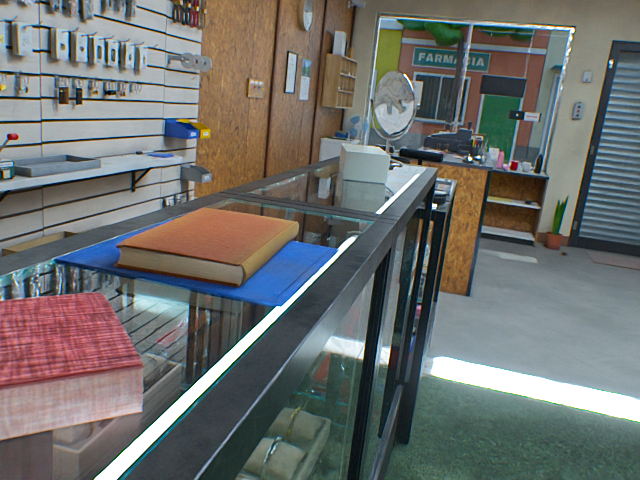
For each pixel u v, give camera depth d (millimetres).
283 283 590
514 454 2198
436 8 5890
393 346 2396
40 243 2028
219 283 564
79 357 334
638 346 3458
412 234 4058
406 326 2041
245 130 3800
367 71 6217
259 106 3970
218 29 3192
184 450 309
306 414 975
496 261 5098
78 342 352
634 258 5816
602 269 5226
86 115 2183
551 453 2239
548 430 2396
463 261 4000
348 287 620
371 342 998
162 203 2839
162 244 590
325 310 533
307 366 489
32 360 324
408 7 5962
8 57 1785
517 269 4907
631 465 2209
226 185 3650
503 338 3353
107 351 345
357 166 1394
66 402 312
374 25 6094
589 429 2439
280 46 4171
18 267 558
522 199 6046
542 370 2981
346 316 1068
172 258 572
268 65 4006
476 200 3886
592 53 5588
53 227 2109
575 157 5830
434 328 3390
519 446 2253
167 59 2666
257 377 396
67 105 2074
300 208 994
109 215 2430
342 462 1080
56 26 1958
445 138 4811
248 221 733
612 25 5491
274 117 4296
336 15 5481
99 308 406
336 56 5327
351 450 1064
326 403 1074
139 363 335
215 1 3104
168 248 578
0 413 295
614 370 3078
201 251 581
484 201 3873
